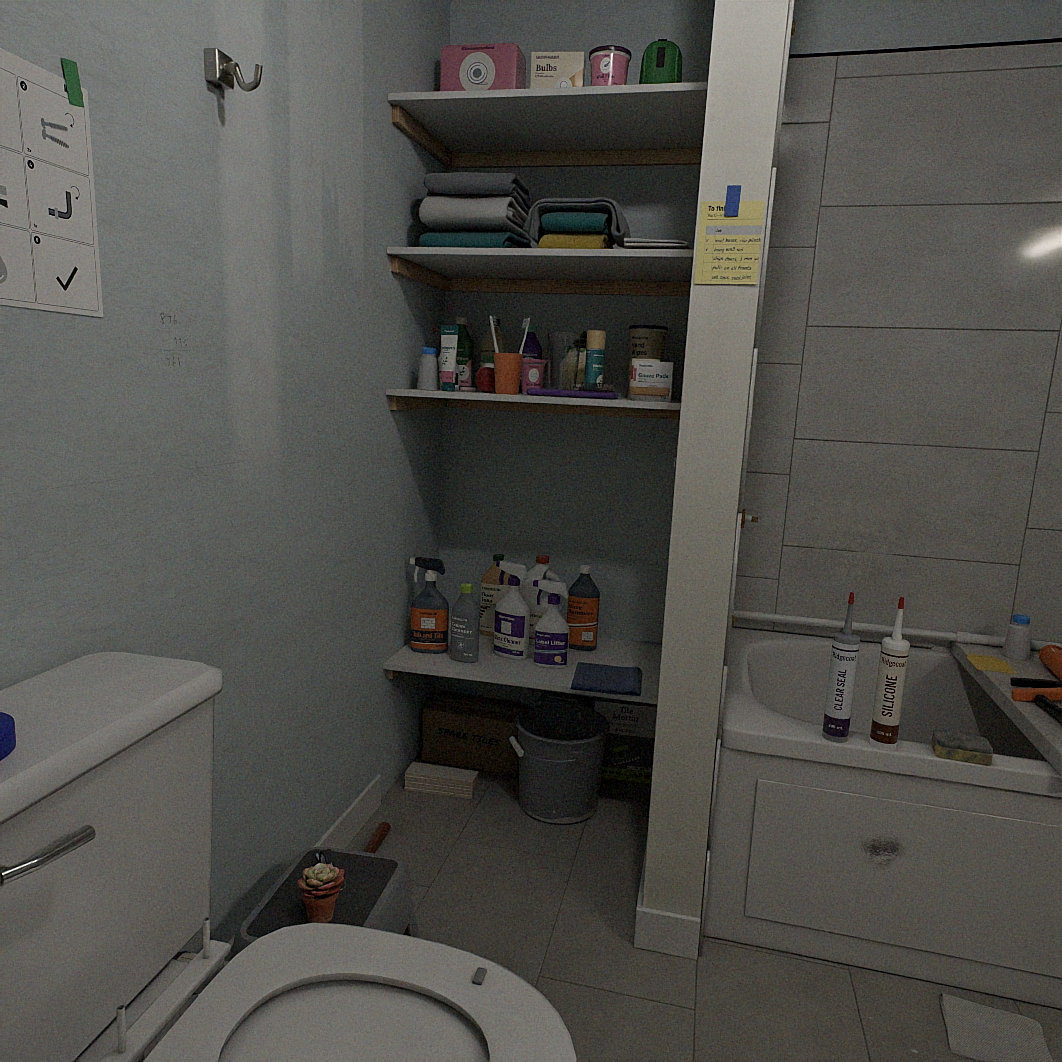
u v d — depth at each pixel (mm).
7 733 804
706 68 2136
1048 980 1598
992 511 2156
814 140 2100
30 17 960
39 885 809
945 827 1587
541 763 2123
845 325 2157
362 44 1765
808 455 2235
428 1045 904
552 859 1999
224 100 1317
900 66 2031
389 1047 899
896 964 1661
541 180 2279
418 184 2131
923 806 1589
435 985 966
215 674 1050
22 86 954
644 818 2207
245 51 1362
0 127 930
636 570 2410
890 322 2132
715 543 1530
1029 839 1555
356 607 1972
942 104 2024
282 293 1528
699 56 2135
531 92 1827
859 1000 1594
